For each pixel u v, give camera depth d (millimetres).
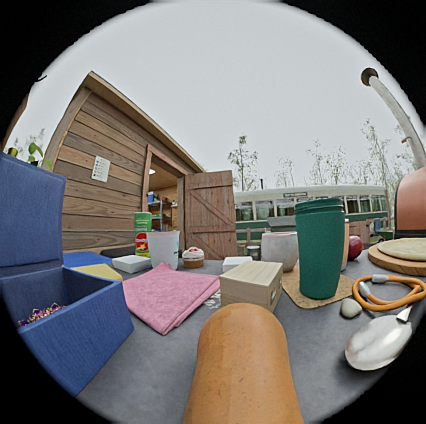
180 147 1781
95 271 202
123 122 905
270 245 244
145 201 1266
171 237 297
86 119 523
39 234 59
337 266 110
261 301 107
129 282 187
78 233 603
